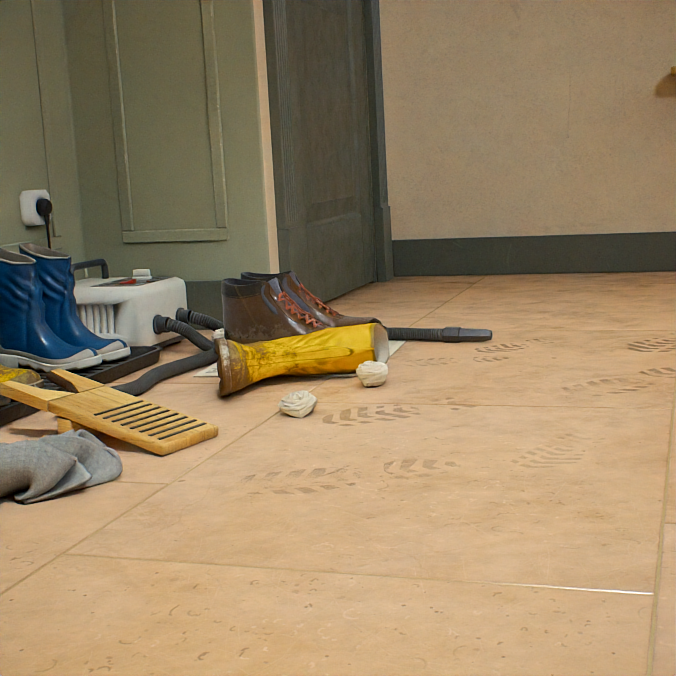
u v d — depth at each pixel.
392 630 0.944
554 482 1.333
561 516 1.210
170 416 1.649
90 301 2.384
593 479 1.337
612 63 3.347
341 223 3.177
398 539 1.165
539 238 3.483
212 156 2.635
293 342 2.019
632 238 3.397
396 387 1.921
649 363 2.011
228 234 2.661
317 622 0.969
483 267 3.553
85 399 1.683
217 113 2.613
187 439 1.580
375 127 3.438
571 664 0.866
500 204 3.520
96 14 2.672
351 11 3.271
